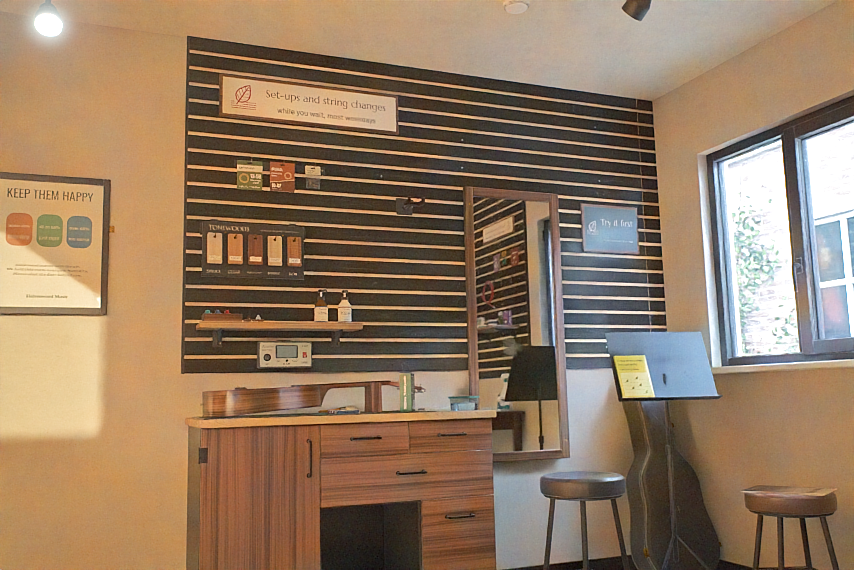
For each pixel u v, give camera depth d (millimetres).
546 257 4144
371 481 3178
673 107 4395
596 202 4327
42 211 3292
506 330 3999
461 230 3996
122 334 3353
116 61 3494
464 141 4071
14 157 3289
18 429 3162
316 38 3669
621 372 3599
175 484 3352
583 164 4328
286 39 3672
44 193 3304
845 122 3447
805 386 3519
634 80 4258
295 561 3026
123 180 3438
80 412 3253
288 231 3643
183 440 3388
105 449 3270
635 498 3927
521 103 4231
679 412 4276
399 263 3847
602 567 4045
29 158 3310
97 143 3419
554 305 4123
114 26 3505
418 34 3653
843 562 3314
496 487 3900
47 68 3383
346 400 3677
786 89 3666
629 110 4513
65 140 3372
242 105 3648
